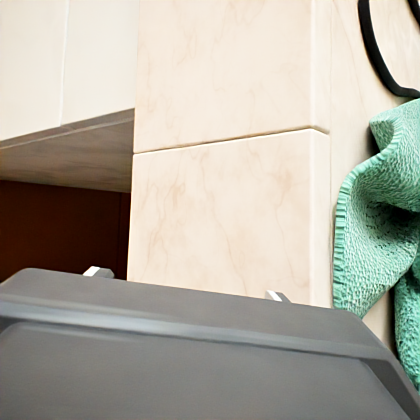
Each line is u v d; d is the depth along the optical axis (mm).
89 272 156
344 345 99
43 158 567
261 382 80
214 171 231
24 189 858
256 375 82
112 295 99
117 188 955
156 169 259
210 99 238
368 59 261
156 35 271
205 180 235
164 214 252
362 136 248
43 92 415
